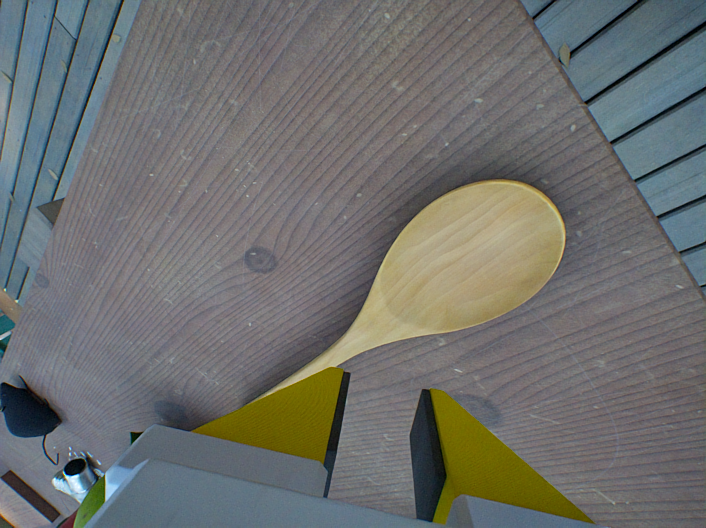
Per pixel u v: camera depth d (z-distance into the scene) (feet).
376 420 0.661
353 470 0.774
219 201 0.554
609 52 2.191
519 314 0.450
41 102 4.362
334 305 0.565
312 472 0.185
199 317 0.724
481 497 0.201
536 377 0.484
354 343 0.520
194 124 0.504
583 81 2.304
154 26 0.456
